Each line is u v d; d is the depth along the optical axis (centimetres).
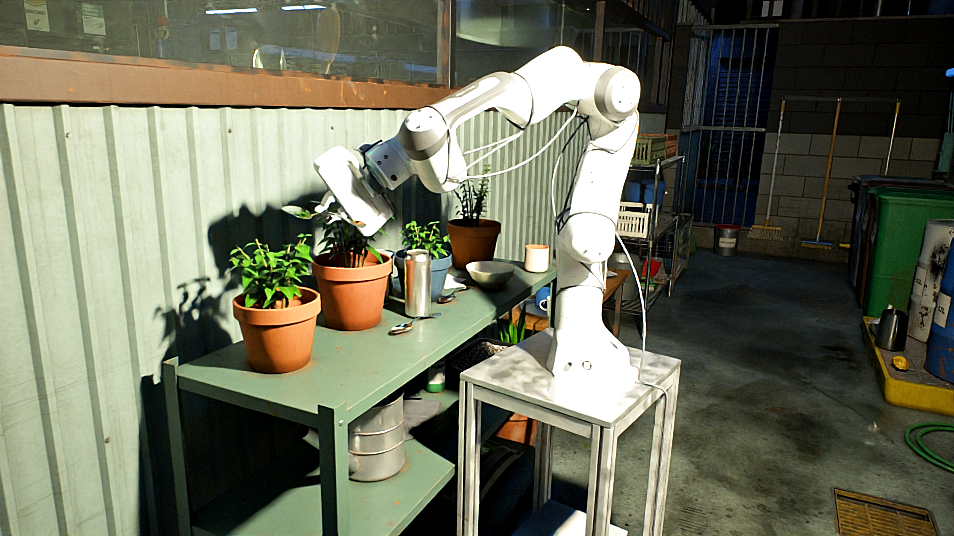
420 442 168.0
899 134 568.6
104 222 118.4
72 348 115.9
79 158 112.7
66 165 109.9
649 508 171.3
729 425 286.3
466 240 204.6
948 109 540.9
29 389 109.9
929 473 251.7
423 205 225.3
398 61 799.9
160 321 132.3
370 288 148.4
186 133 132.2
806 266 592.0
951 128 504.9
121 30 385.2
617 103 128.5
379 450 148.5
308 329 127.1
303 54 1224.6
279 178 158.6
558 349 149.9
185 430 140.3
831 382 335.4
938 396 300.7
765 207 628.2
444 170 121.3
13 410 107.9
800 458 260.3
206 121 136.4
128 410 128.1
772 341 393.8
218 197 141.9
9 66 98.1
